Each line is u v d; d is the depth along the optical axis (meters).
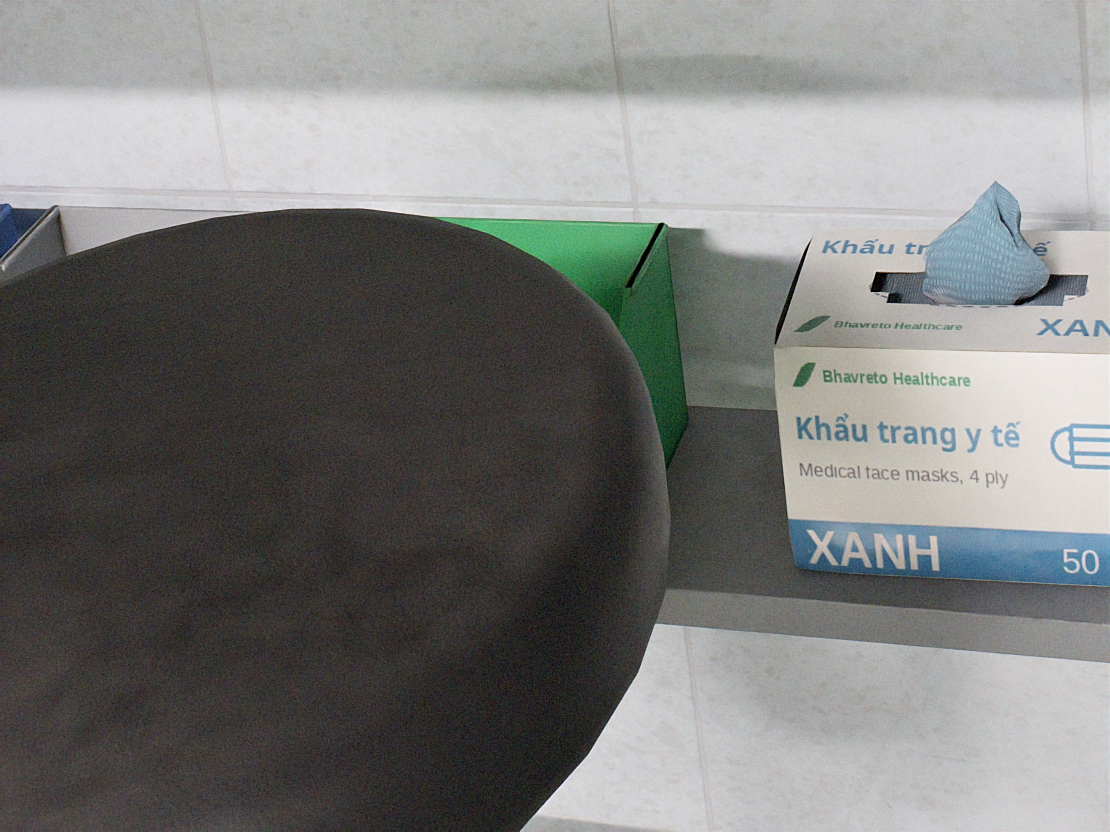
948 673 1.277
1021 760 1.282
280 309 0.794
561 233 1.192
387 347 0.762
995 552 1.058
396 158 1.269
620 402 0.723
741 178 1.210
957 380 1.033
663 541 0.714
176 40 1.286
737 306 1.237
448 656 0.624
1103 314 1.036
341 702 0.611
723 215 1.220
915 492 1.058
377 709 0.609
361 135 1.271
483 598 0.641
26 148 1.344
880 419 1.050
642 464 0.706
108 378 0.770
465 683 0.621
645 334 1.144
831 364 1.047
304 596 0.652
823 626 1.074
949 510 1.057
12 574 0.680
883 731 1.303
